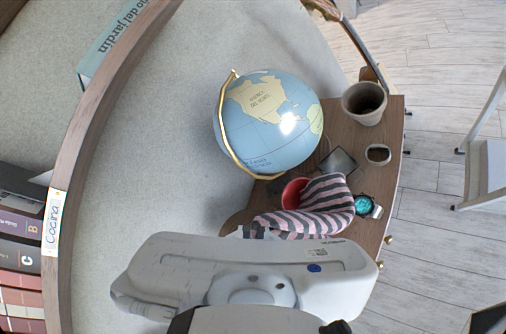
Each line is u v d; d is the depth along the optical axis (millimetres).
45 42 185
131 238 377
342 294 90
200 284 95
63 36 207
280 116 285
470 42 657
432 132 831
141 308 78
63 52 219
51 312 86
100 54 132
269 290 98
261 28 580
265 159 326
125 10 135
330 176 369
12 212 85
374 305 738
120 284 92
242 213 431
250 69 575
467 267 487
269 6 590
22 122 189
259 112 286
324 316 92
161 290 91
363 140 437
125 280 98
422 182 812
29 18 141
